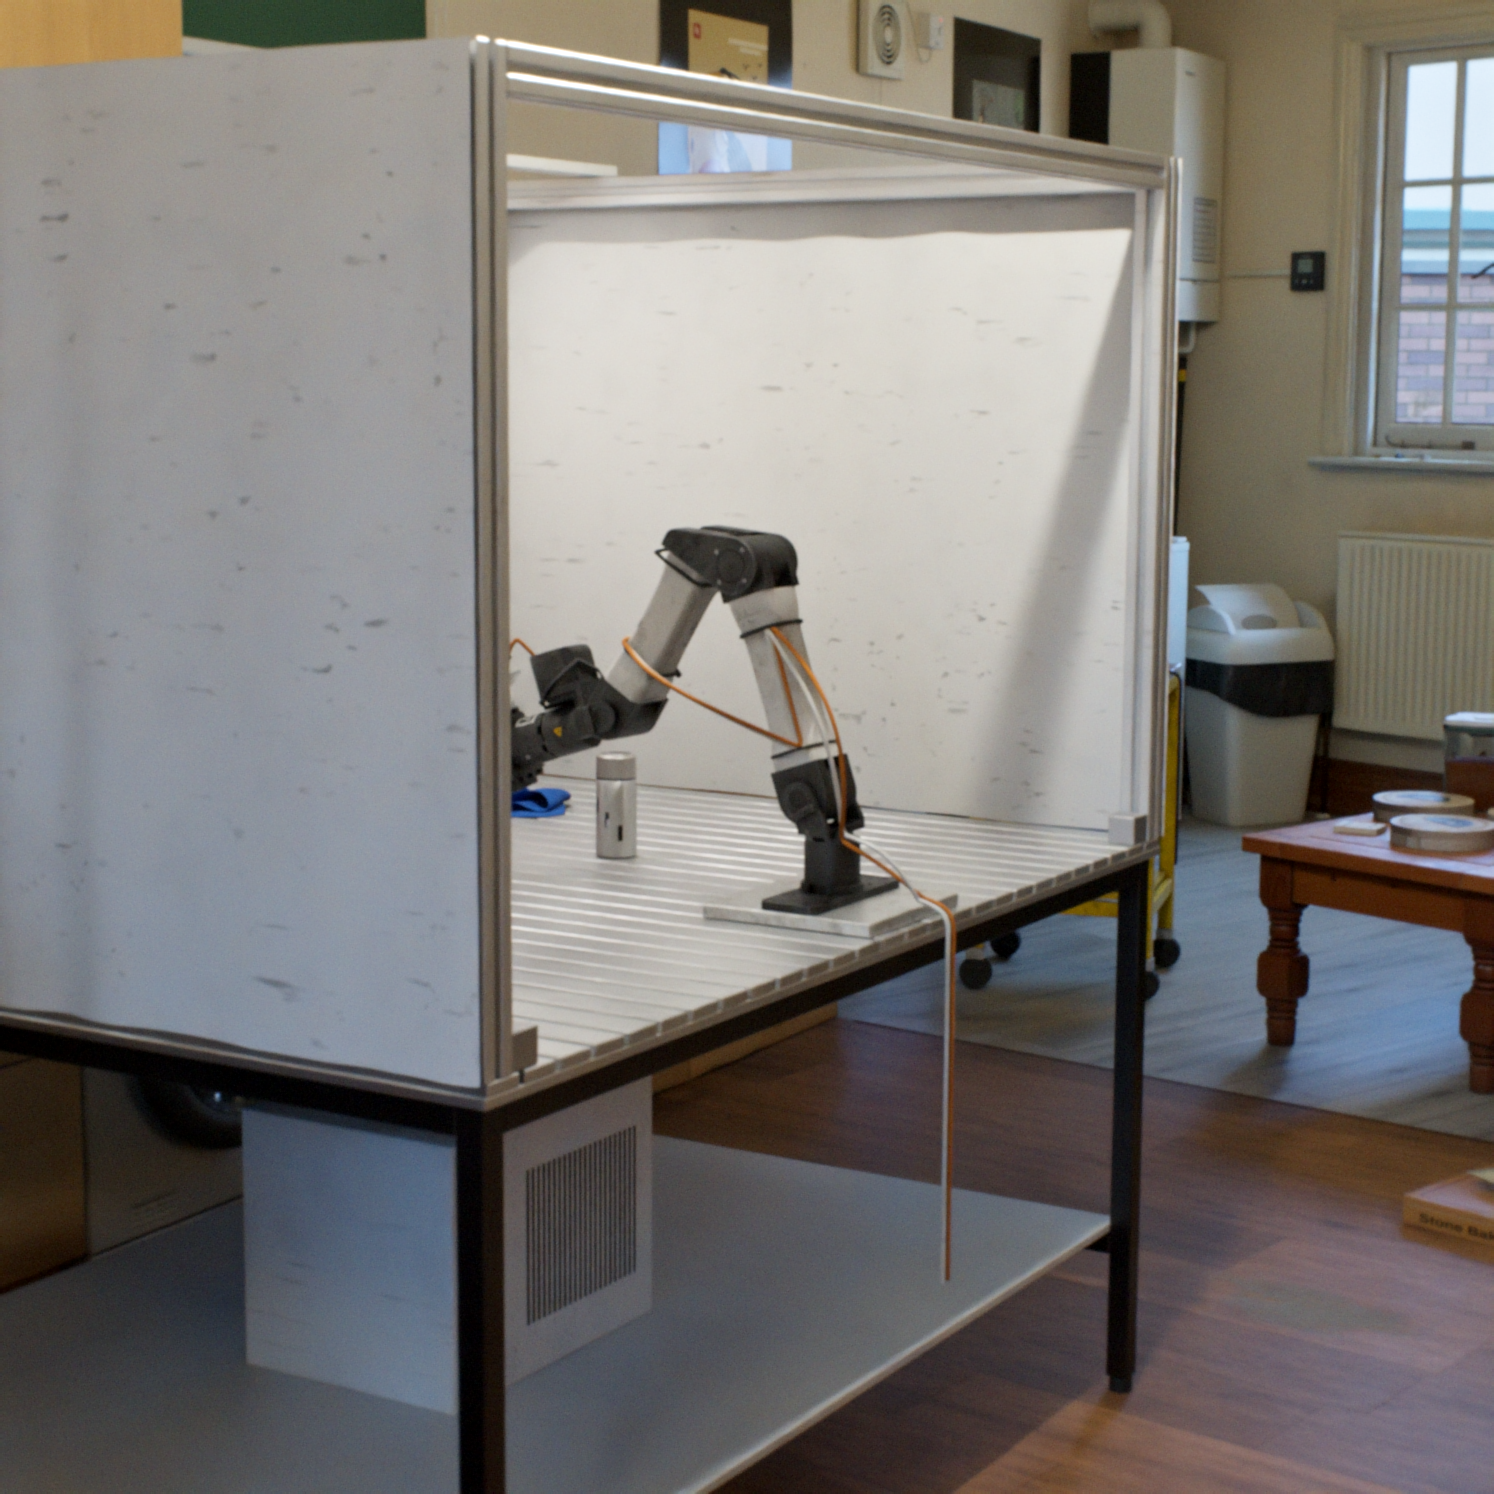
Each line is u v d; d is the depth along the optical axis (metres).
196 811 2.416
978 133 2.924
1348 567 7.996
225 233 2.318
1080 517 3.524
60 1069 3.584
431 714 2.261
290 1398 2.947
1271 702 7.941
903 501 3.656
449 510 2.225
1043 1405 3.544
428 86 2.192
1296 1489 3.284
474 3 5.222
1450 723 5.677
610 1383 2.996
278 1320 3.016
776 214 3.711
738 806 3.732
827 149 6.853
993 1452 3.390
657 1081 5.030
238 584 2.354
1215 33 8.340
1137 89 8.030
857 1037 5.475
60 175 2.409
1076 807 3.578
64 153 2.403
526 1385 2.989
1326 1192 4.465
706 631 3.843
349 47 2.221
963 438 3.600
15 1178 3.526
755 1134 4.782
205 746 2.402
